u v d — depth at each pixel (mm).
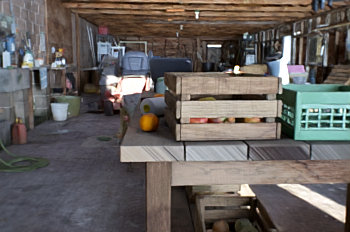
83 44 12325
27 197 2780
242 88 988
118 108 7227
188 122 996
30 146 4417
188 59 2340
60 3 9773
